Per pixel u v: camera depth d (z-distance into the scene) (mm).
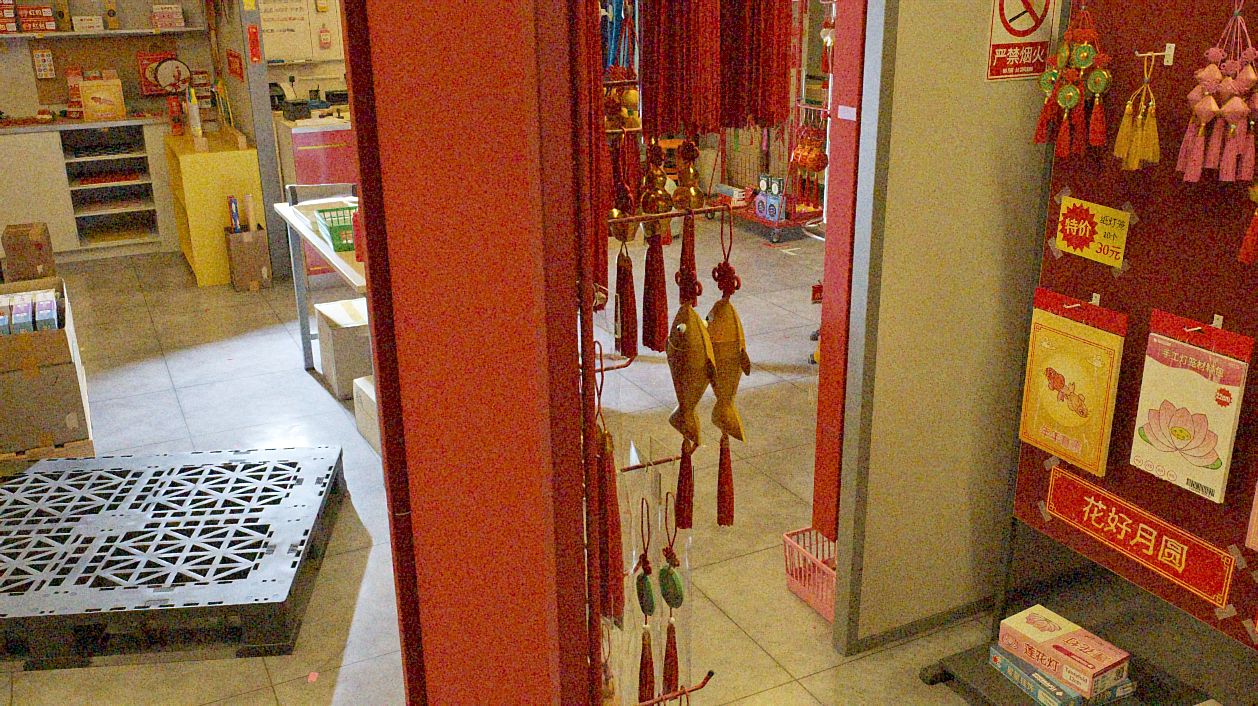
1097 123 2276
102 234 7320
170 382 4961
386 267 1265
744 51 838
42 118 6751
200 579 3033
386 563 3426
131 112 7450
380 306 1276
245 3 6096
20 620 2875
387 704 2770
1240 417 2158
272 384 4917
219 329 5681
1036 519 2691
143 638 3026
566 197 762
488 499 1057
